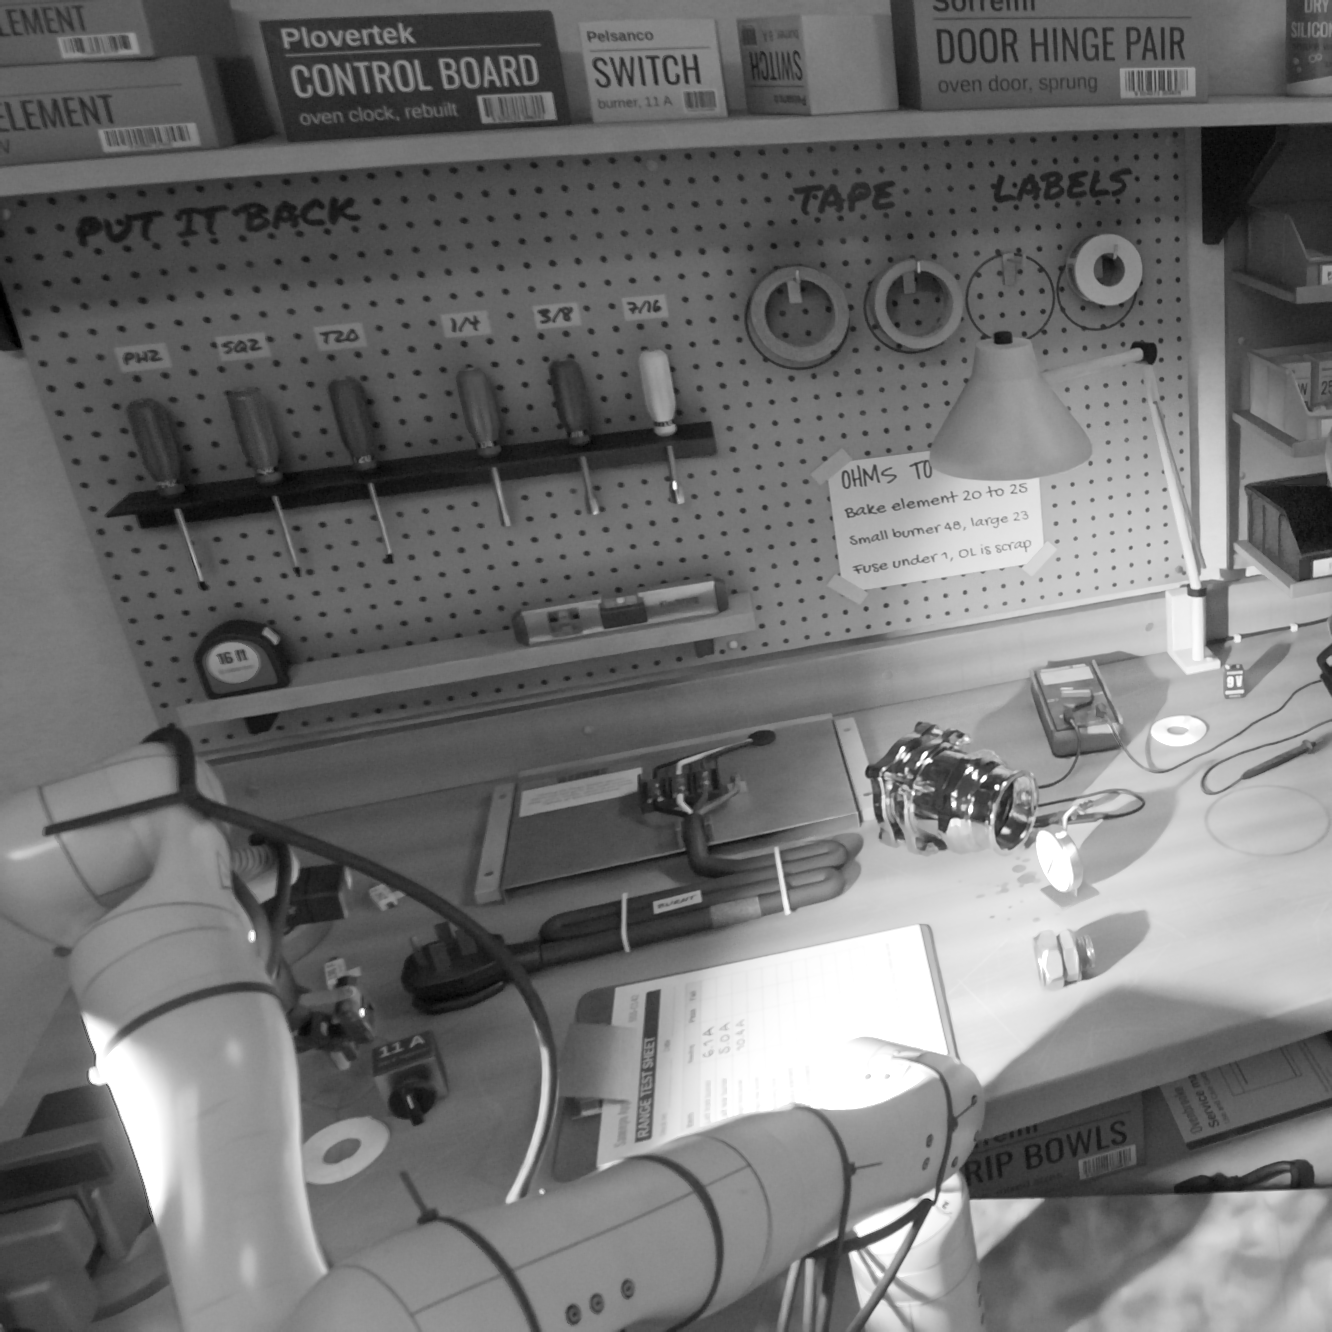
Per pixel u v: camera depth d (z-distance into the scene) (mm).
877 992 1138
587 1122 994
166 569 1261
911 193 1433
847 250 1427
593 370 1365
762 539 1508
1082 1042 1088
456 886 1283
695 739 1533
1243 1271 1076
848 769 1471
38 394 1179
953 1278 908
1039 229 1507
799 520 1518
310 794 1391
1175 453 1689
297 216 1200
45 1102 861
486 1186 937
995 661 1683
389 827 1381
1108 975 1168
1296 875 1308
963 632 1652
